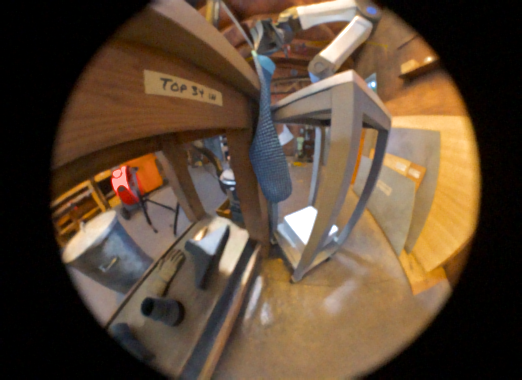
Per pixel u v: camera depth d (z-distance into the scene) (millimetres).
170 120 70
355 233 652
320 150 449
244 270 529
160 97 52
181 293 221
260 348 156
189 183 528
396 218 452
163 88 51
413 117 309
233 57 85
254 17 493
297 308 316
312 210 541
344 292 326
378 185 708
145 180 1404
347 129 103
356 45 91
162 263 300
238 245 450
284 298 372
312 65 172
